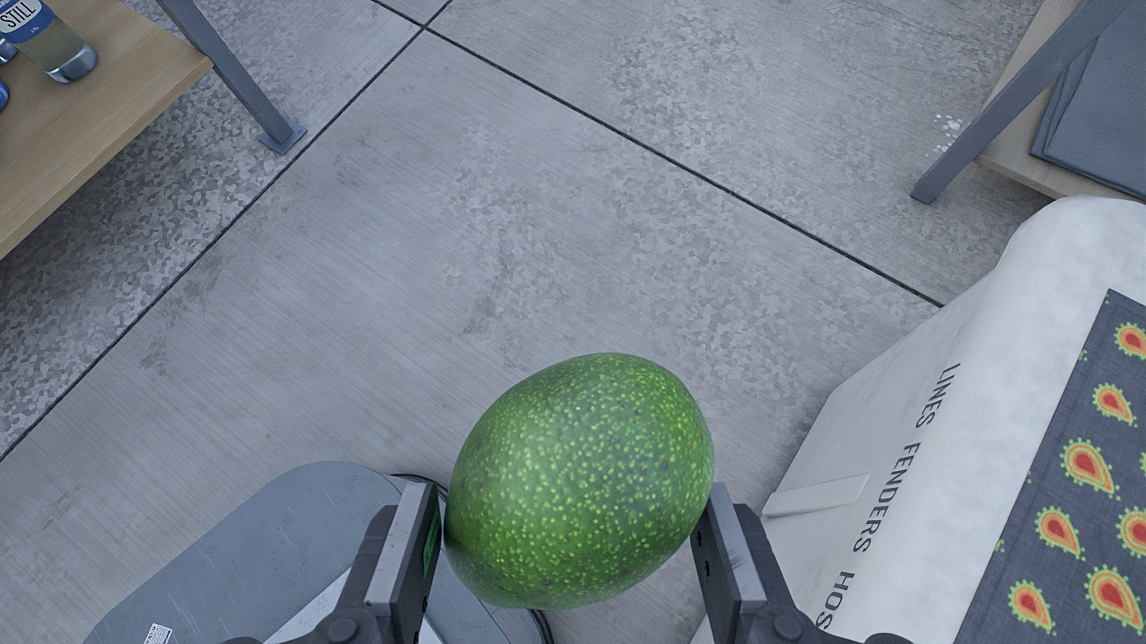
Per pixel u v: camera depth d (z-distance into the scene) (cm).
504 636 67.3
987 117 94.9
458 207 121.8
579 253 116.9
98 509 103.7
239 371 111.5
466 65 134.7
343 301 115.5
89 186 127.7
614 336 110.5
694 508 12.4
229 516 73.3
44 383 112.4
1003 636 38.1
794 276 113.1
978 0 134.6
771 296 111.9
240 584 70.5
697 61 132.2
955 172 107.0
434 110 130.7
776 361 107.5
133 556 100.7
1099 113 101.6
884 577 40.9
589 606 94.9
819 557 57.2
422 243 119.2
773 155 122.7
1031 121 104.1
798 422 103.5
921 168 120.1
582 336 110.8
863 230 115.9
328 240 120.4
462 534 13.3
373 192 124.0
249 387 110.3
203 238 121.9
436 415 106.8
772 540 78.8
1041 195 116.8
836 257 114.1
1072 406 43.0
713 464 13.0
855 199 118.3
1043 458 41.8
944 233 114.9
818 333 109.0
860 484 58.0
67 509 103.9
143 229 123.3
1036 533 40.2
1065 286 46.6
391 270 117.4
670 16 137.1
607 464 11.6
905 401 60.6
